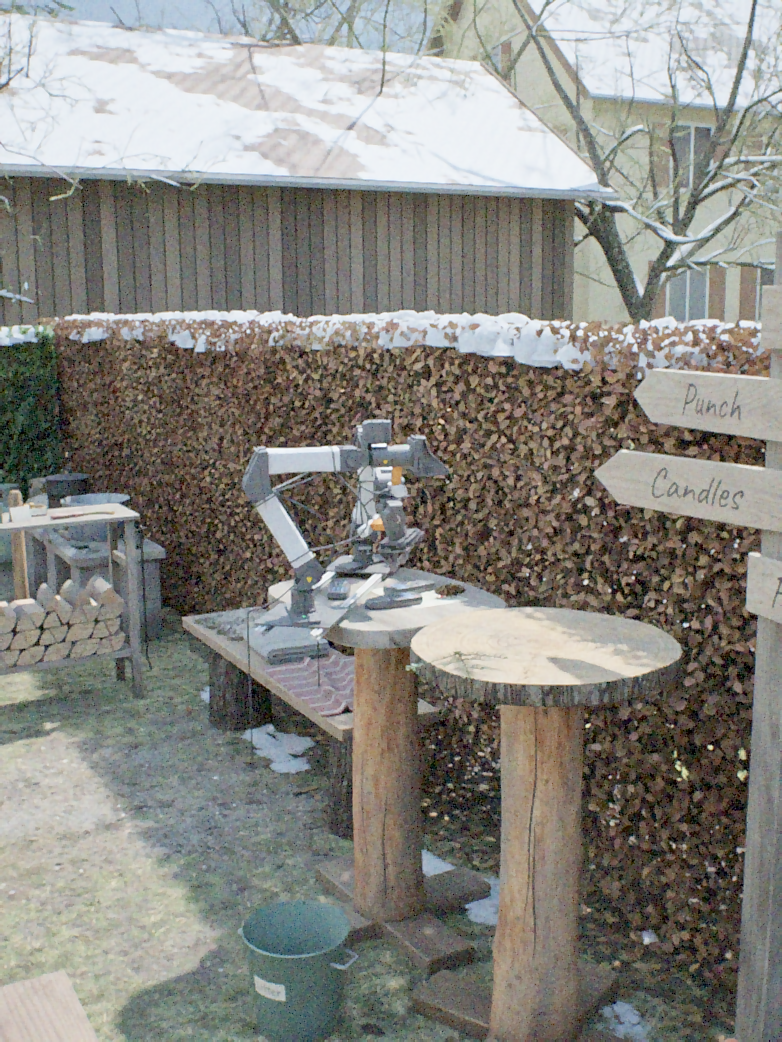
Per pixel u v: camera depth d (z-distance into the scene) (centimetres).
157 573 630.7
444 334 384.2
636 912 345.1
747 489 232.2
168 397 660.9
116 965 319.9
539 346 344.0
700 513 243.0
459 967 317.6
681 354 287.8
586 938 331.2
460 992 297.4
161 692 550.4
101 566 614.9
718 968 297.4
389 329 419.4
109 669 586.4
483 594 326.3
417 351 401.5
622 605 317.7
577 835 268.9
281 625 287.7
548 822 262.6
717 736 296.7
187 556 658.1
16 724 508.4
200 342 599.9
